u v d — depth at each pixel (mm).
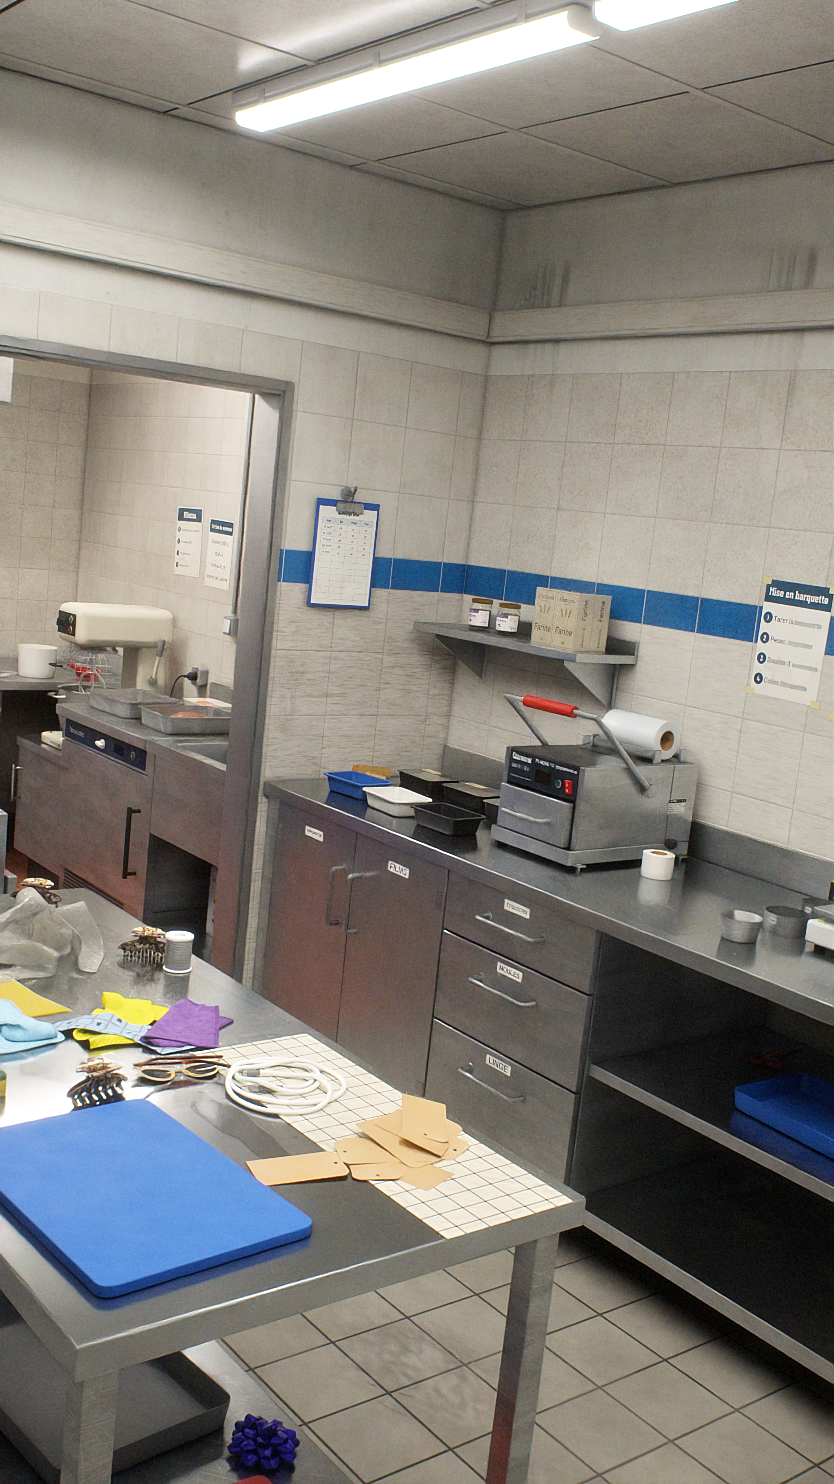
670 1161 3548
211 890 5019
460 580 4607
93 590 6795
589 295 4146
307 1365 2895
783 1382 3008
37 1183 1662
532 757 3670
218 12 2865
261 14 2852
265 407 4130
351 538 4286
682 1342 3122
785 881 3615
